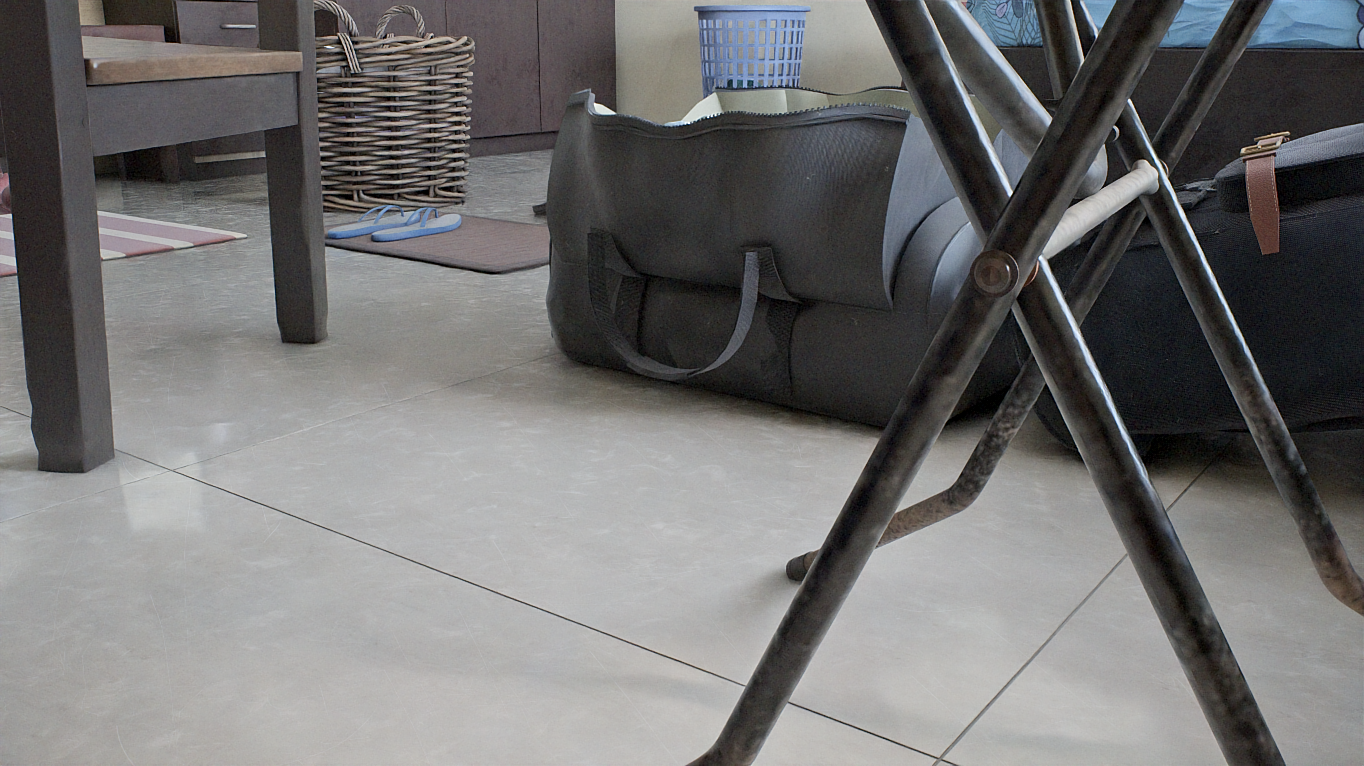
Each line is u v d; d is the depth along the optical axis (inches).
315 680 32.05
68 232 44.68
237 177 145.26
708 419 53.87
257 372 61.31
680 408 55.46
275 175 64.21
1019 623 35.20
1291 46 65.74
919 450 16.85
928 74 16.29
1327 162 41.91
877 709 30.70
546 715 30.41
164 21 137.19
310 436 51.54
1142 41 14.26
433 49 113.69
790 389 53.21
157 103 50.13
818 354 52.07
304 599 36.65
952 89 16.29
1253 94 66.73
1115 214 27.67
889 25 16.40
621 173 53.63
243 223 109.79
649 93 187.46
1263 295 43.21
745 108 69.26
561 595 36.93
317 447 50.16
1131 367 46.04
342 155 114.76
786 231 49.94
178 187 135.67
